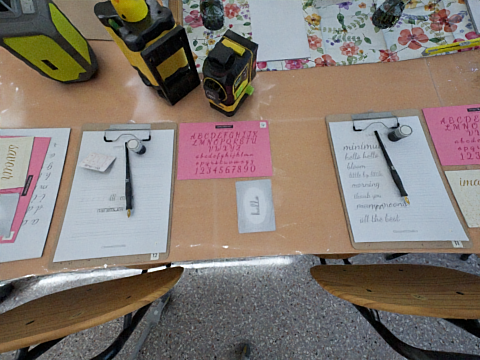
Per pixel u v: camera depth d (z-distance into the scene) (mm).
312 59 560
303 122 507
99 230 426
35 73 539
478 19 579
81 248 417
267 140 491
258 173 467
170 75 486
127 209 428
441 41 571
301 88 536
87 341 1022
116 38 425
